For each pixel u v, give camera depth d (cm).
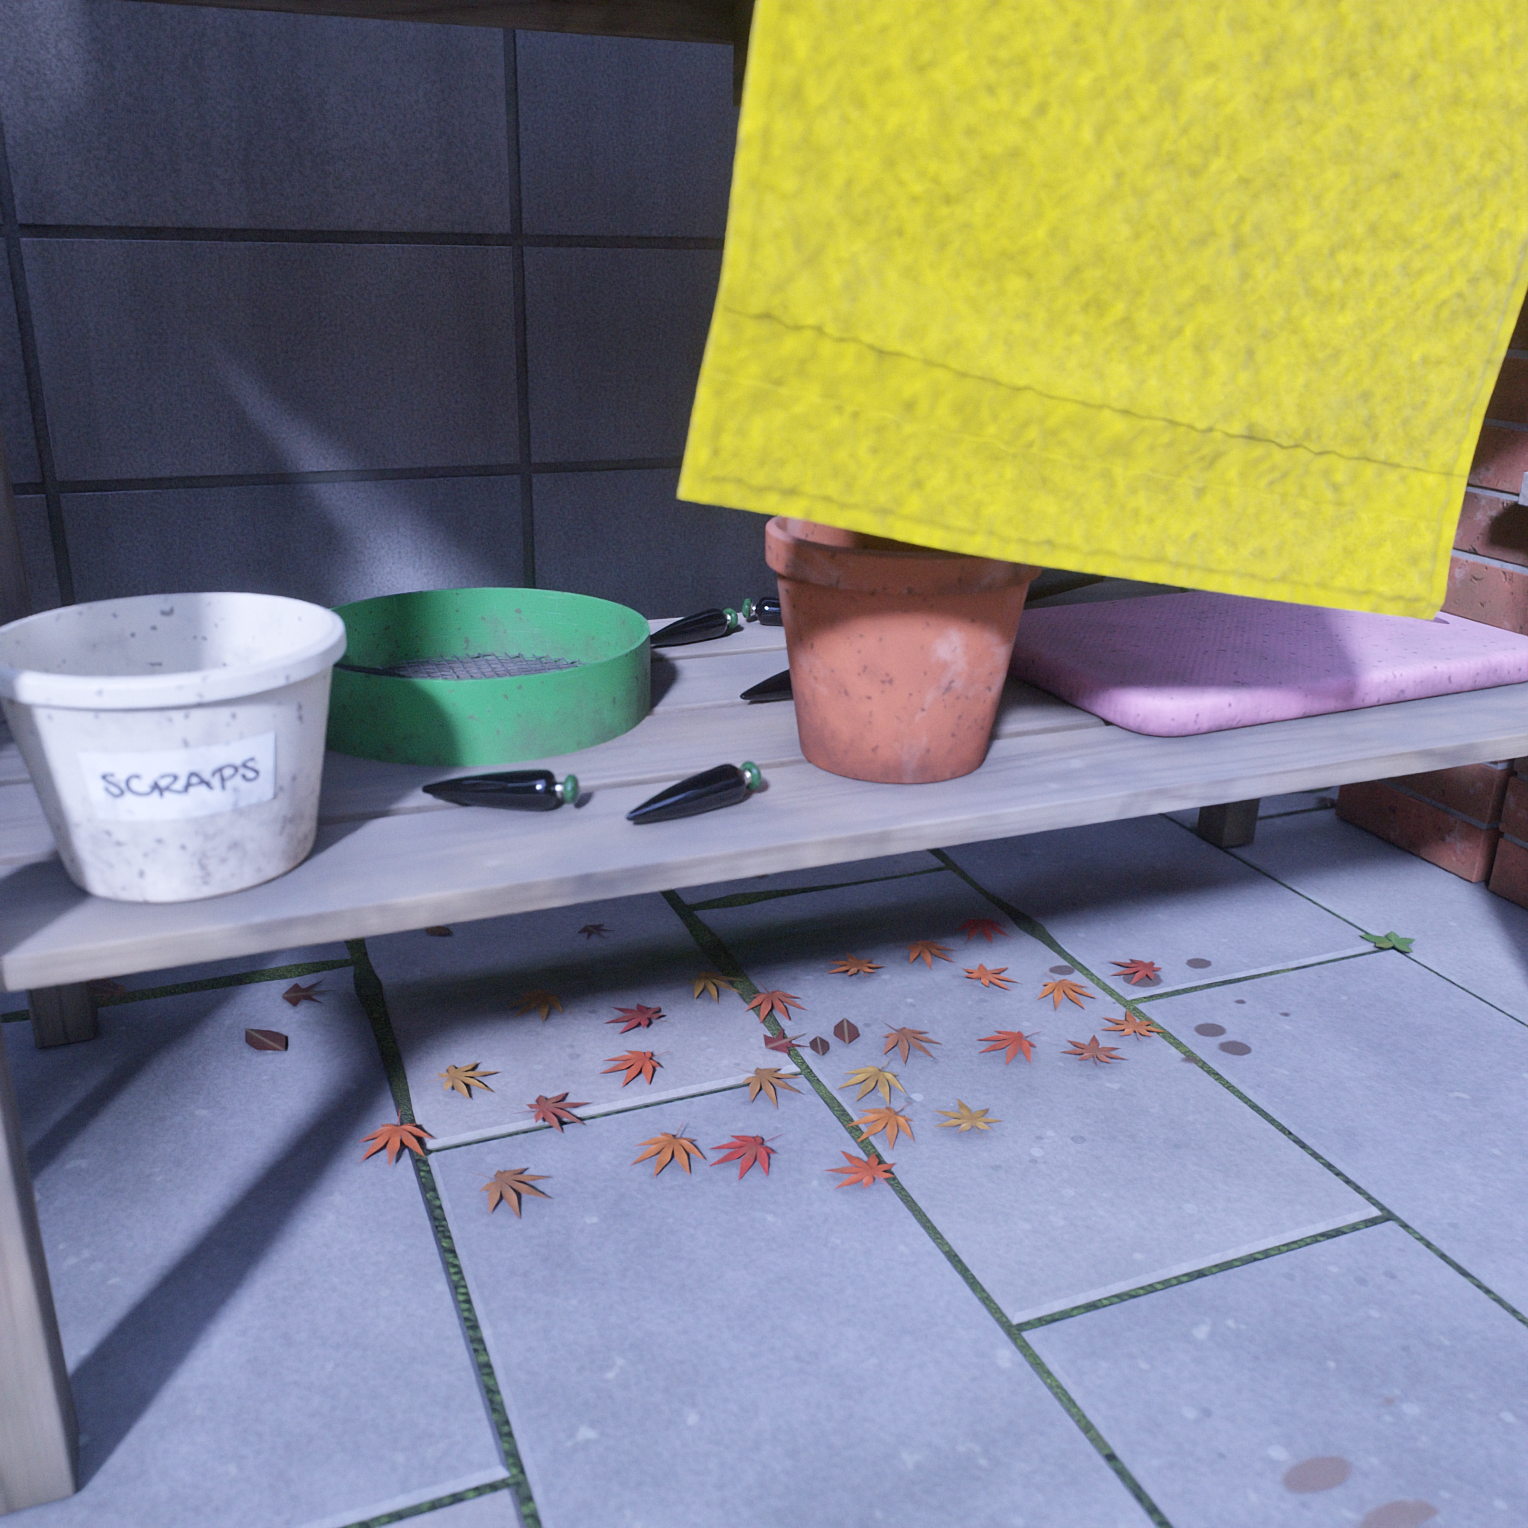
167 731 64.8
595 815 80.9
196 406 120.6
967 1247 92.5
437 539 132.1
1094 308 69.6
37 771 67.2
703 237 132.2
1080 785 86.9
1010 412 69.3
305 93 116.0
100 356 116.7
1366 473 79.5
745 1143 100.9
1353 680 100.5
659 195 129.4
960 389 67.8
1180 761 91.3
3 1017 116.5
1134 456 73.3
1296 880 147.3
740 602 146.0
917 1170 100.0
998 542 71.8
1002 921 136.8
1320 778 91.9
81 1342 83.1
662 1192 96.9
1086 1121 106.0
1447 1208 97.2
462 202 123.3
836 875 145.5
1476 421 80.6
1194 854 152.5
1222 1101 108.8
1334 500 79.4
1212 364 73.2
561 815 80.8
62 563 121.0
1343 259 73.9
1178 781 87.9
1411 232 74.8
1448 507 81.5
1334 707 100.4
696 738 93.5
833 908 138.7
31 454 117.2
